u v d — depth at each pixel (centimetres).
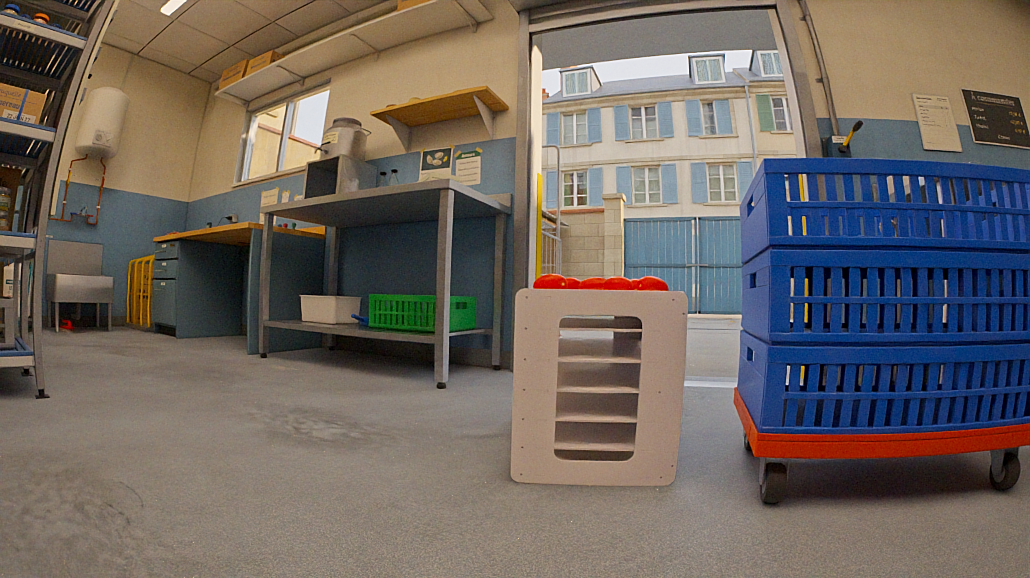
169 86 313.4
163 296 257.4
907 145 141.3
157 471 62.3
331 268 254.2
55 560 27.7
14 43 70.2
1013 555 25.0
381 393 148.7
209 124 347.2
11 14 57.3
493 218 219.6
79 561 30.0
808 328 90.1
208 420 97.5
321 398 134.8
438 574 46.4
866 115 149.2
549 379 77.9
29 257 94.2
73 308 249.3
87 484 49.3
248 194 307.0
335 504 63.3
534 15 211.5
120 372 134.1
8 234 75.3
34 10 86.7
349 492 68.5
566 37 276.0
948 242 50.0
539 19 210.0
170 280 253.1
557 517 63.3
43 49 82.3
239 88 293.0
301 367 188.7
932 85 133.4
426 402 139.4
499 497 70.8
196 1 227.9
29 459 48.8
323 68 277.5
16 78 86.3
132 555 36.1
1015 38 104.5
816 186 60.1
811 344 59.9
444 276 162.1
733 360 238.1
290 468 75.7
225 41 287.0
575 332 451.0
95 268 267.5
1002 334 44.6
